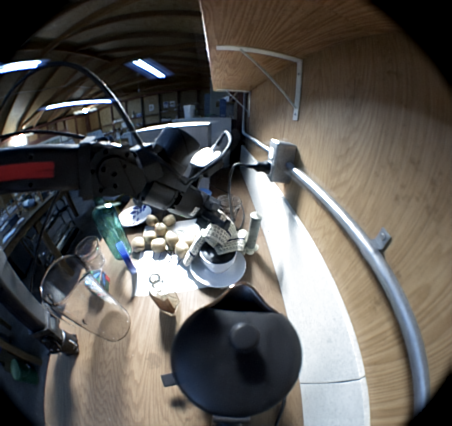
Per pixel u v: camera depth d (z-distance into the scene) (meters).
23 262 1.013
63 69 0.738
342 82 0.113
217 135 1.088
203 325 0.120
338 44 0.070
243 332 0.098
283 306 0.339
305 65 0.175
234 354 0.098
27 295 0.107
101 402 0.116
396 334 0.061
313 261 0.243
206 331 0.115
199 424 0.129
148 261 0.441
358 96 0.099
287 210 0.358
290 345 0.102
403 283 0.073
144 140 0.551
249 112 0.730
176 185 0.205
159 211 0.649
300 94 0.232
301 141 0.280
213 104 1.962
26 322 0.085
